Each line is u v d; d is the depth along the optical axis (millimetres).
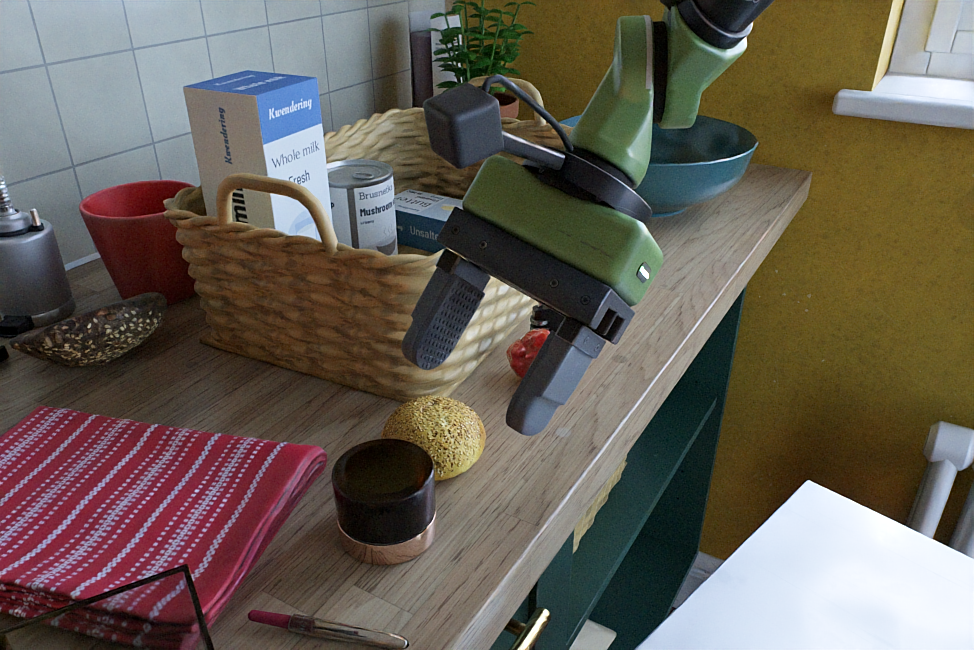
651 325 710
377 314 560
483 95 310
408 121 895
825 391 1235
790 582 576
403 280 537
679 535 1486
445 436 514
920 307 1107
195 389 624
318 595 439
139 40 832
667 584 1415
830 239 1130
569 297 363
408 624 421
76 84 785
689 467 1405
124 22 812
